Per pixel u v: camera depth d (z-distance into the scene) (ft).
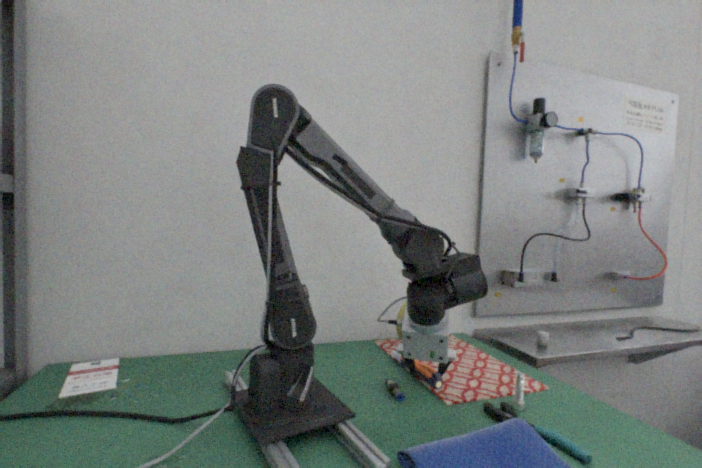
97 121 2.289
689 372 4.374
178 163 2.451
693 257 4.270
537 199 3.378
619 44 3.691
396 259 3.018
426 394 2.006
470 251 3.249
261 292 2.679
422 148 3.036
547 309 3.495
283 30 2.621
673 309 4.206
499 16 3.206
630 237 3.809
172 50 2.400
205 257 2.541
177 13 2.397
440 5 3.014
